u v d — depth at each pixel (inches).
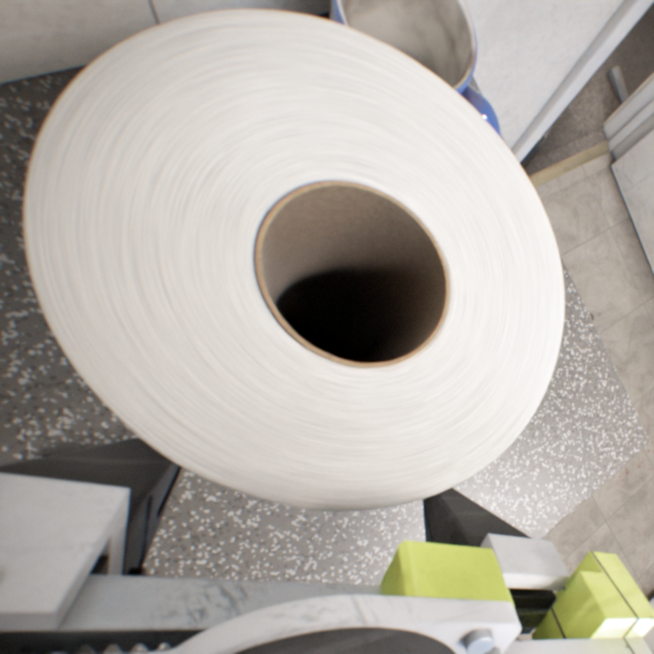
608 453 16.70
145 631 2.55
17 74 8.91
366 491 3.92
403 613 2.78
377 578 12.86
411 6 10.11
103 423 9.89
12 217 9.09
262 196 3.47
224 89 3.32
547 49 20.56
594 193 59.21
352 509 3.87
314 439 3.71
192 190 3.26
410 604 2.86
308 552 11.97
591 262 59.45
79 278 2.98
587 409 16.15
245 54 3.37
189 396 3.30
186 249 3.26
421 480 4.14
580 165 57.95
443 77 11.14
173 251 3.22
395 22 10.53
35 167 2.86
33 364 9.33
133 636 2.55
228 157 3.35
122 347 3.10
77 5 8.36
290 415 3.62
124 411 3.12
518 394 4.57
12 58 8.59
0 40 8.21
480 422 4.38
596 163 59.15
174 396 3.26
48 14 8.24
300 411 3.65
